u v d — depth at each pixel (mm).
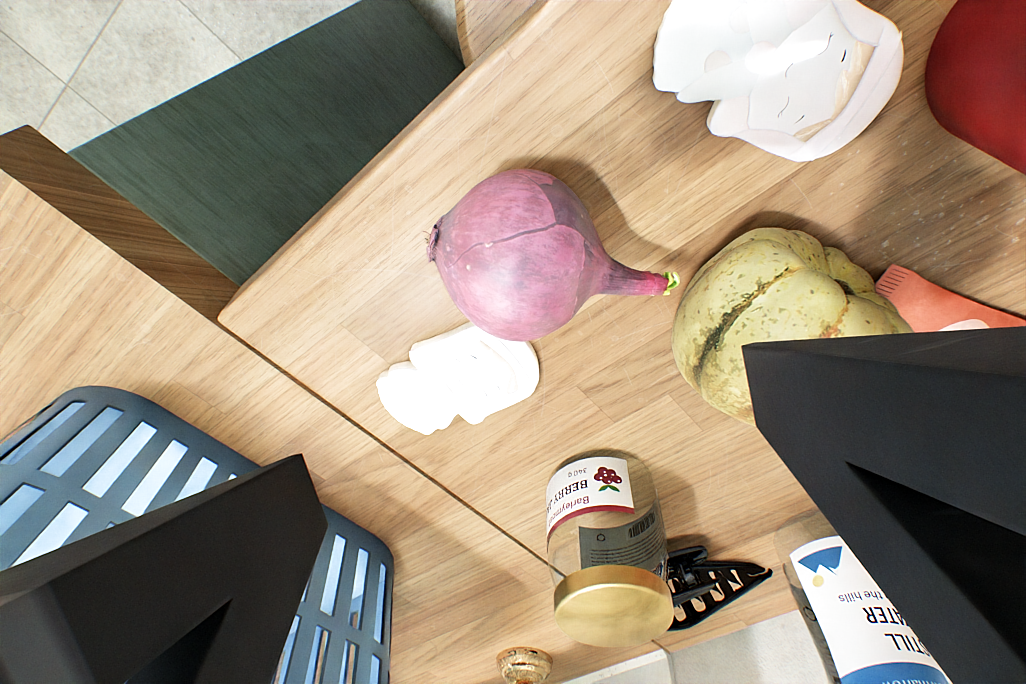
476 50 477
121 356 352
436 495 414
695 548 413
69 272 318
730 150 265
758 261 235
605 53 244
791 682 454
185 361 352
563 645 529
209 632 53
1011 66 195
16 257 314
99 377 362
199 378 359
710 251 295
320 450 392
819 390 51
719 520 417
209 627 54
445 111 260
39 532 283
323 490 416
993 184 269
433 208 287
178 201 363
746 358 66
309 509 70
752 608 481
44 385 368
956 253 290
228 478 378
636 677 531
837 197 276
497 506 419
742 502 405
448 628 520
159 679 51
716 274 249
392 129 681
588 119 260
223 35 1090
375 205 288
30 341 348
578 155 269
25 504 434
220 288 352
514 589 480
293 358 347
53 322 339
